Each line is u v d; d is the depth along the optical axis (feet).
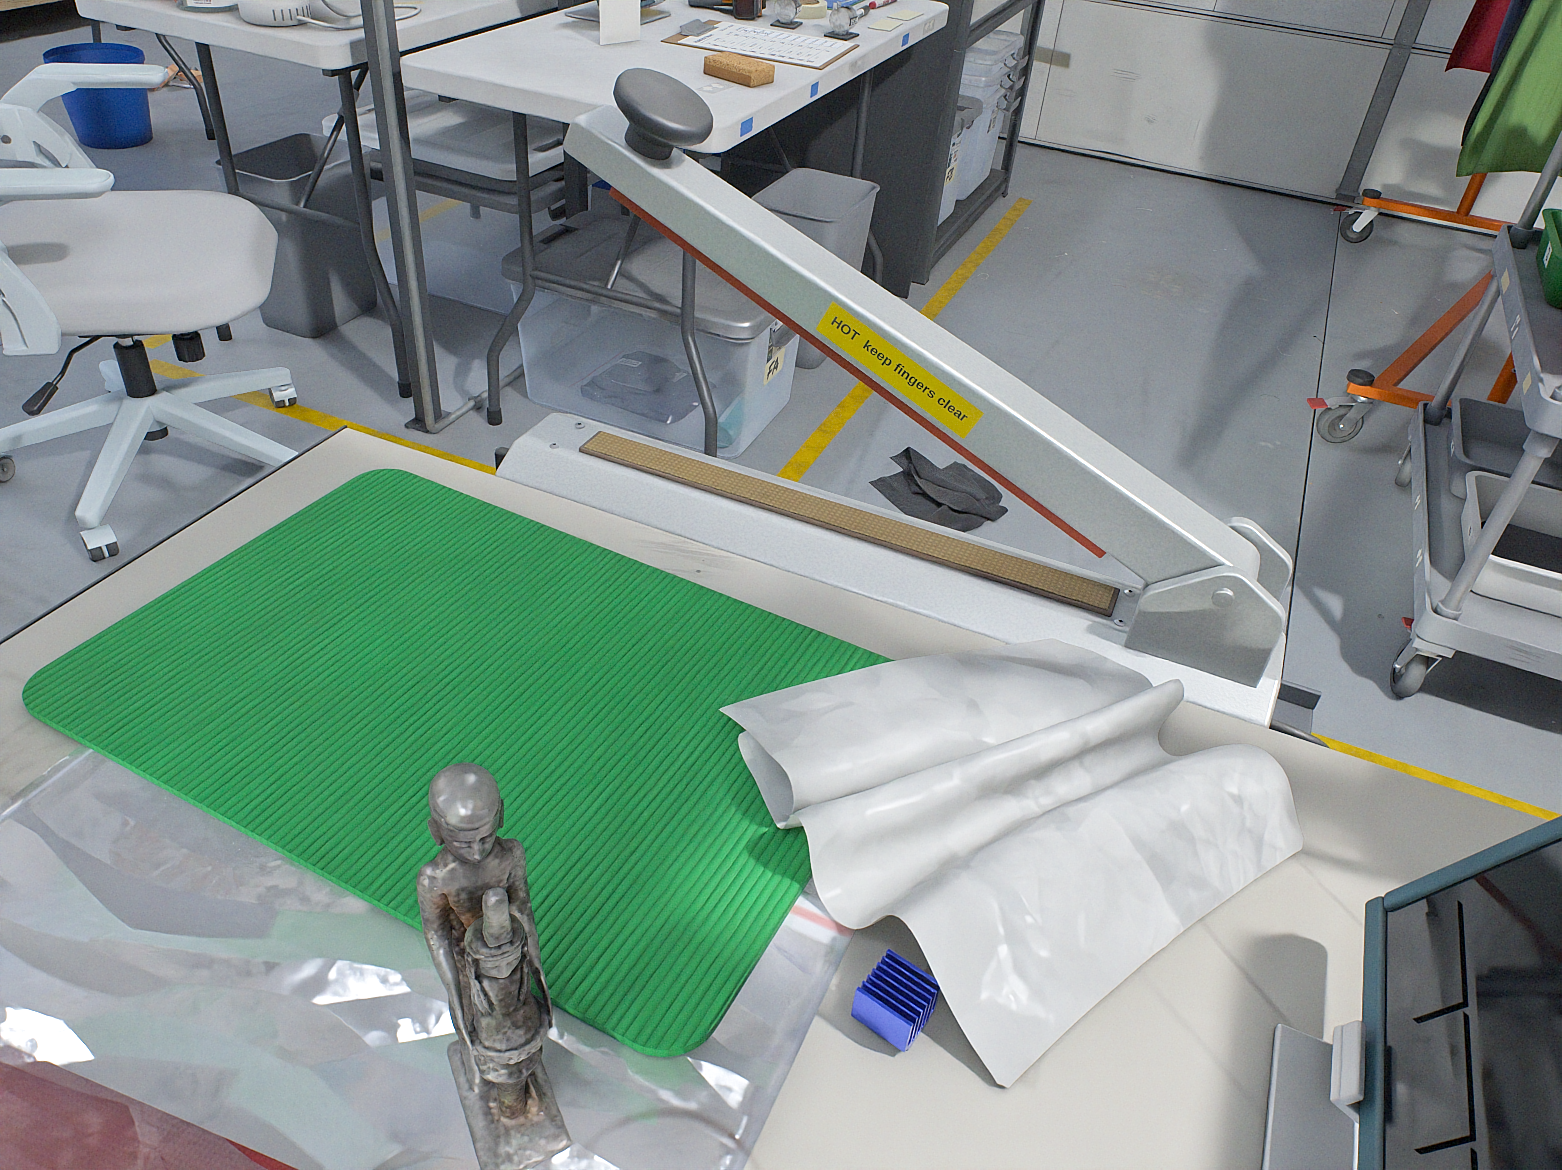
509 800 1.461
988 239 11.566
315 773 1.472
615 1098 1.176
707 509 2.090
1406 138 12.618
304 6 6.618
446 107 9.431
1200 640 1.806
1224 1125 1.204
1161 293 10.778
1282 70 12.753
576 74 6.261
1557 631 6.017
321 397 8.068
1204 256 11.652
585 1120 1.155
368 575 1.802
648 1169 1.122
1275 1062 1.248
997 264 11.047
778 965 1.315
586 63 6.462
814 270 1.795
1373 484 8.218
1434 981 1.169
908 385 1.812
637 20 6.904
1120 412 8.804
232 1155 1.091
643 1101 1.175
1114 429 8.579
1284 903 1.443
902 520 2.096
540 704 1.602
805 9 7.796
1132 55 13.286
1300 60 12.633
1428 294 11.282
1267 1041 1.286
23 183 5.193
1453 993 1.137
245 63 14.568
